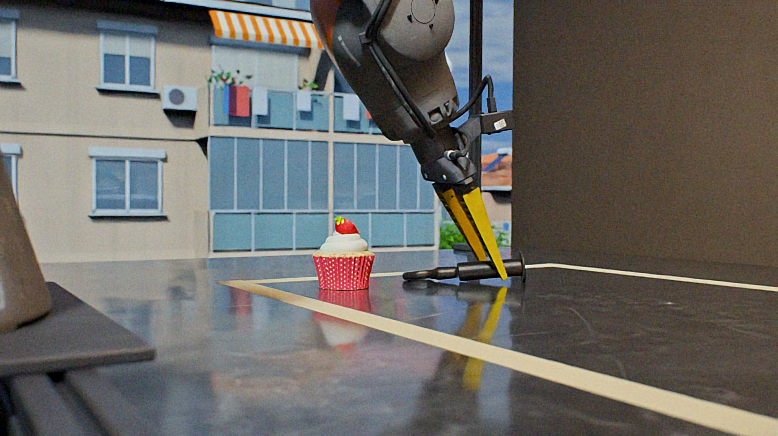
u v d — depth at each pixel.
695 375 0.419
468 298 0.744
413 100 0.808
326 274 0.808
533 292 0.797
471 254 1.359
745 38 1.415
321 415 0.336
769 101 1.373
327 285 0.810
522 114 1.990
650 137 1.614
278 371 0.422
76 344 0.310
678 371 0.428
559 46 1.863
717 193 1.470
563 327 0.576
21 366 0.280
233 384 0.392
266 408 0.347
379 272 1.008
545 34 1.908
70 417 0.227
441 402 0.359
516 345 0.503
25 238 0.380
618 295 0.776
